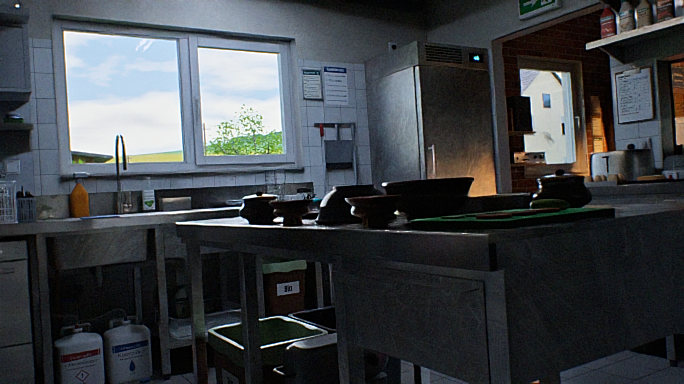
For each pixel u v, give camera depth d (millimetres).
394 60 4284
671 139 3391
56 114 3453
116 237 3079
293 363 1482
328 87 4473
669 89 3402
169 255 3229
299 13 4366
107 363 3100
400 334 1000
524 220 868
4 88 3058
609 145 6342
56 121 3455
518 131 5246
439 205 1160
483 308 828
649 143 3379
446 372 903
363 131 4632
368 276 1024
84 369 2982
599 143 6263
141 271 3679
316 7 4447
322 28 4468
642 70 3395
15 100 3323
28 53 3124
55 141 3447
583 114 6161
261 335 2098
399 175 4301
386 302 1031
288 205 1392
